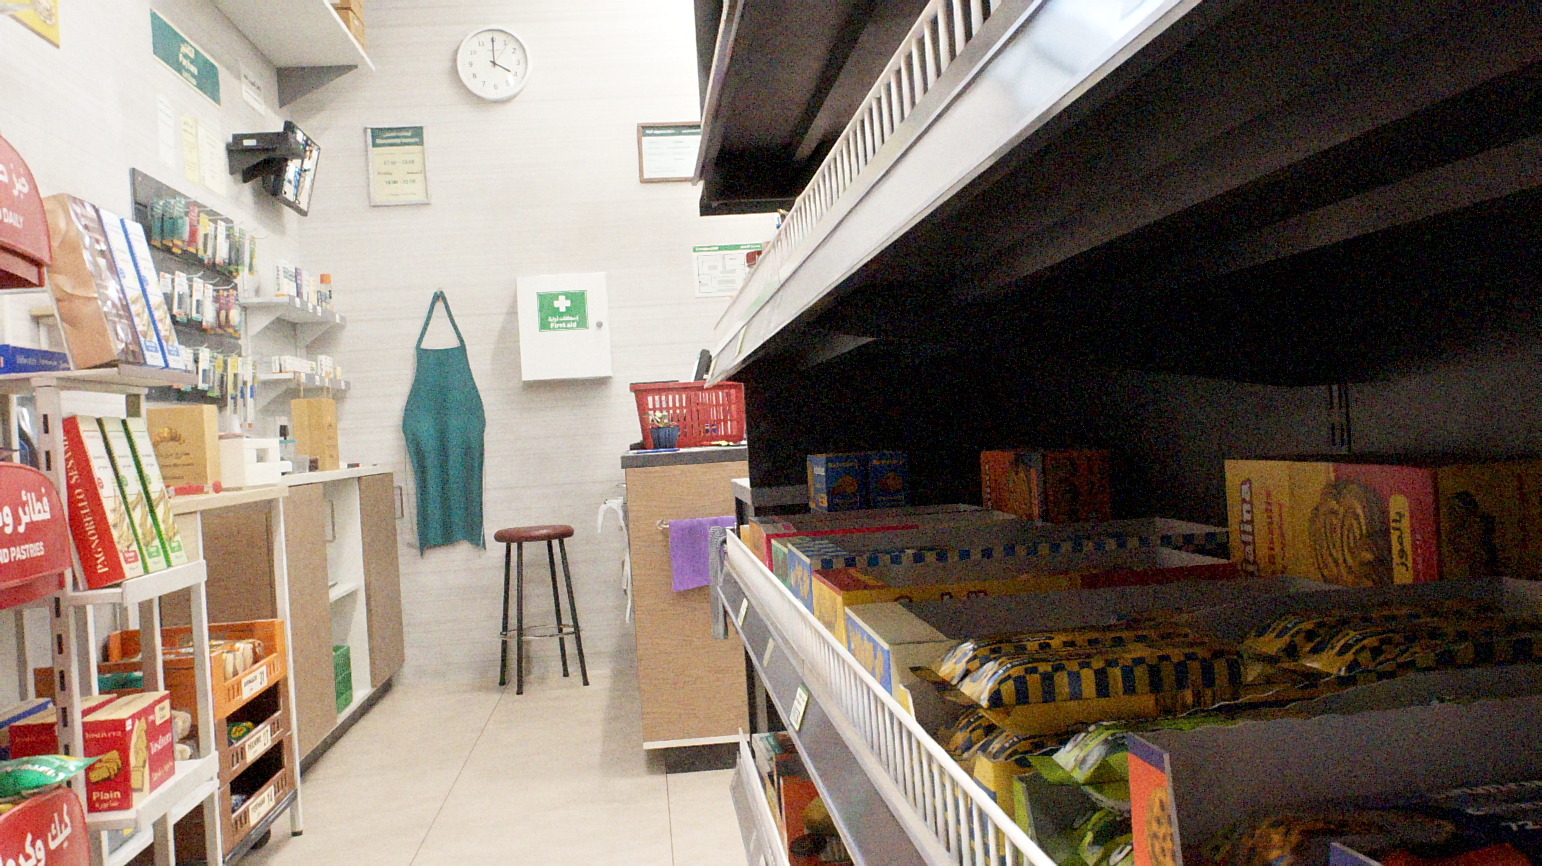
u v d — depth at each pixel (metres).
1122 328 1.081
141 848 2.450
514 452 5.796
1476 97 0.411
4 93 3.069
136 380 2.106
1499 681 0.587
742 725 3.951
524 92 5.802
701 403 4.934
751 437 2.090
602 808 3.633
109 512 1.980
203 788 2.821
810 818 1.530
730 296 5.873
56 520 1.647
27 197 1.608
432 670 5.767
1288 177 0.538
